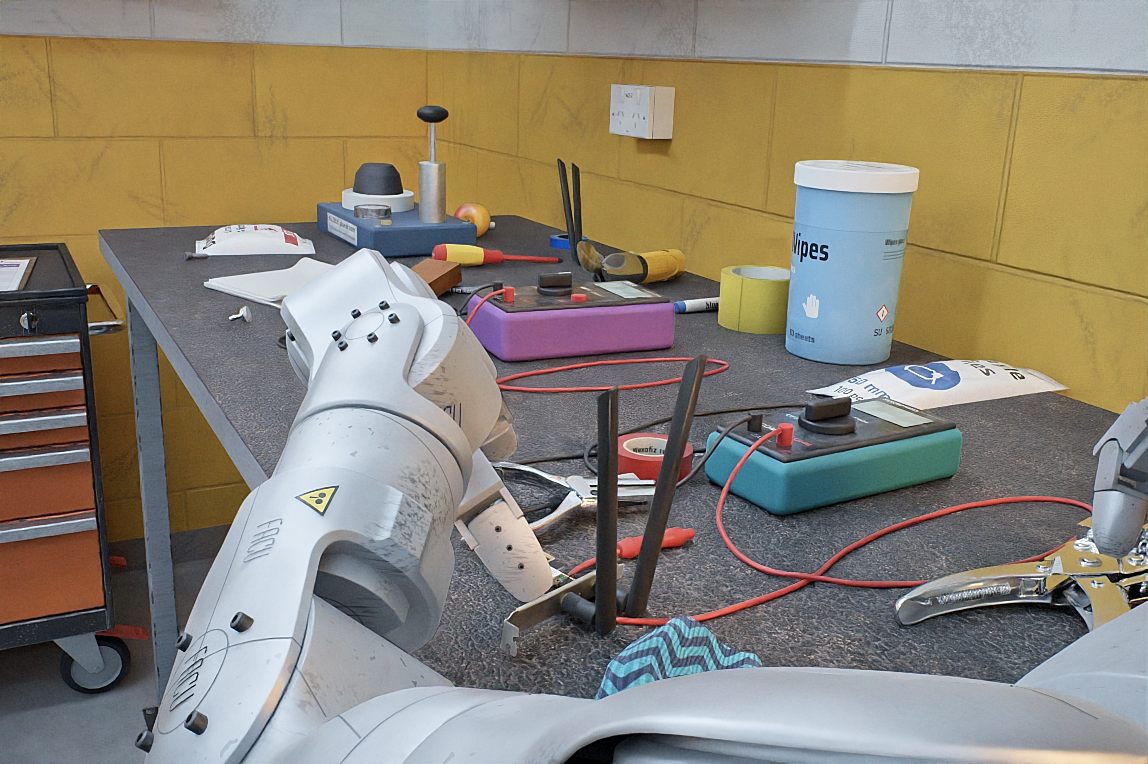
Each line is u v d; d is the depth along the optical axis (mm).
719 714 122
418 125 2609
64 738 1992
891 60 1288
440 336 367
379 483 317
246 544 304
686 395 581
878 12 1298
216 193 2442
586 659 579
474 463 461
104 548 2003
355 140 2551
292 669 259
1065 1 1077
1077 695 161
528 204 2181
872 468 796
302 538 295
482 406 380
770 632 613
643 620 615
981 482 847
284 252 1666
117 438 2487
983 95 1176
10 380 1846
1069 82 1083
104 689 2123
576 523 747
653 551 604
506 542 461
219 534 2656
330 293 403
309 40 2445
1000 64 1153
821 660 586
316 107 2491
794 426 820
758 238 1543
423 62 2574
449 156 2520
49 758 1935
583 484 752
